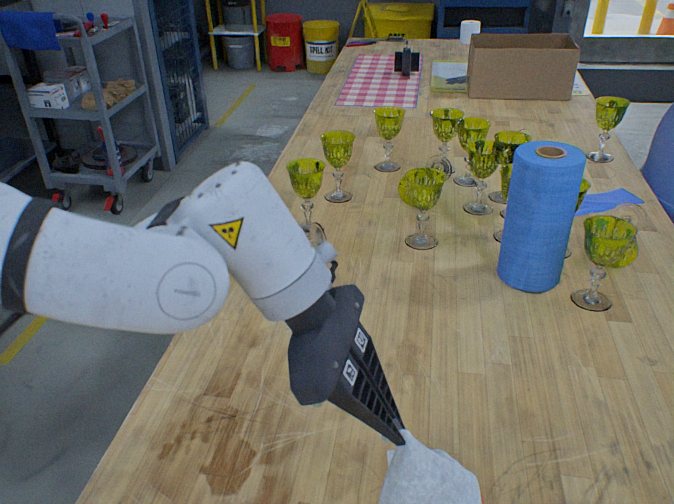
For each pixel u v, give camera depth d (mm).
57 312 415
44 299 410
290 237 520
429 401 870
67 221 411
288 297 527
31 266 403
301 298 531
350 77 2230
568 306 1052
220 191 489
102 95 2721
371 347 638
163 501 741
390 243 1238
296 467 778
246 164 513
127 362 2121
